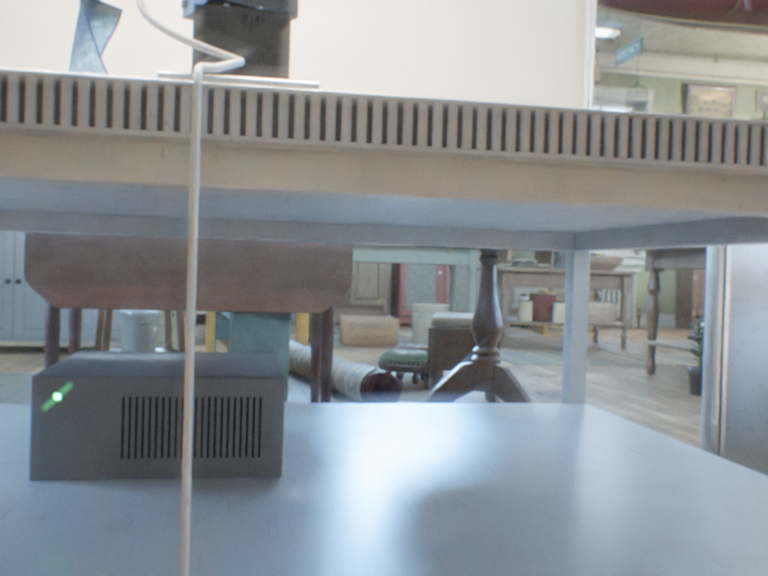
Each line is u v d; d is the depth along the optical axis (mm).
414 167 653
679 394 3721
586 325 1999
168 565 844
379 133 607
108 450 1167
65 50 1820
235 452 1200
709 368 2066
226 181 627
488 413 1813
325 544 923
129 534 936
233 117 587
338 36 1932
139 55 1850
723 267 2052
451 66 1984
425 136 614
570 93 2041
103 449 1165
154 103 577
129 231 1798
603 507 1104
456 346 3050
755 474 1318
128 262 2042
